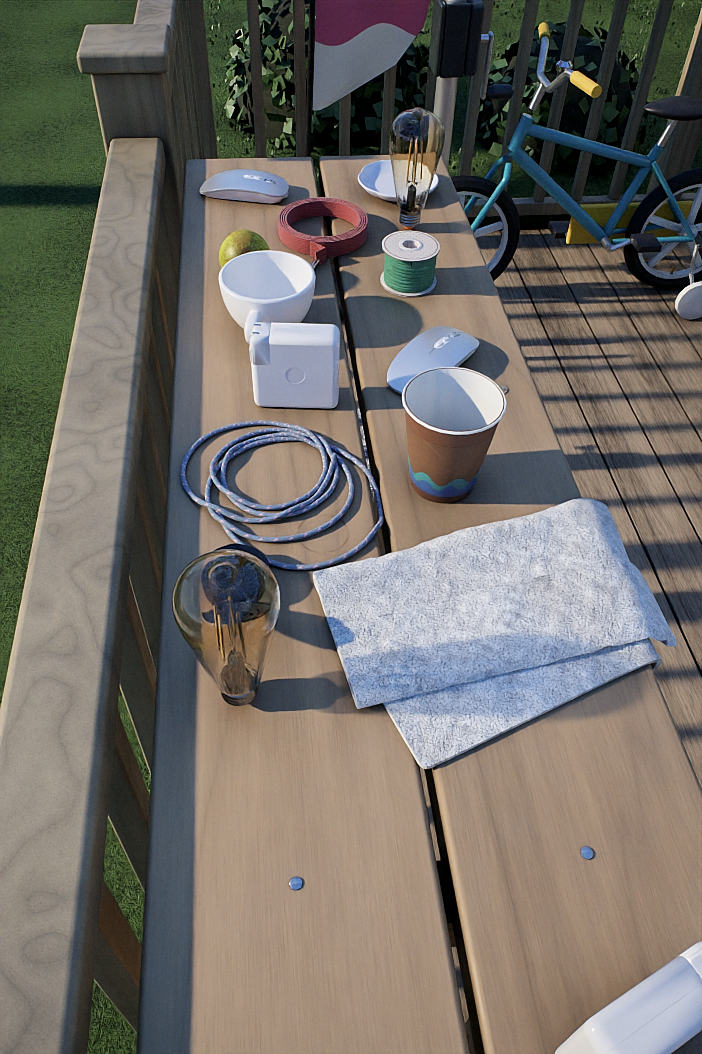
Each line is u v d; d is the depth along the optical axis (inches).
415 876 19.60
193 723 22.13
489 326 34.82
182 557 25.97
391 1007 17.75
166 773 21.17
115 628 22.99
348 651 23.23
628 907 19.25
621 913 19.16
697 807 20.92
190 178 43.08
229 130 131.27
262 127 100.37
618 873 19.77
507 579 25.30
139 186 39.86
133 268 34.95
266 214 40.74
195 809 20.56
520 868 19.79
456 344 32.36
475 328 34.69
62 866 18.40
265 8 133.56
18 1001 16.61
